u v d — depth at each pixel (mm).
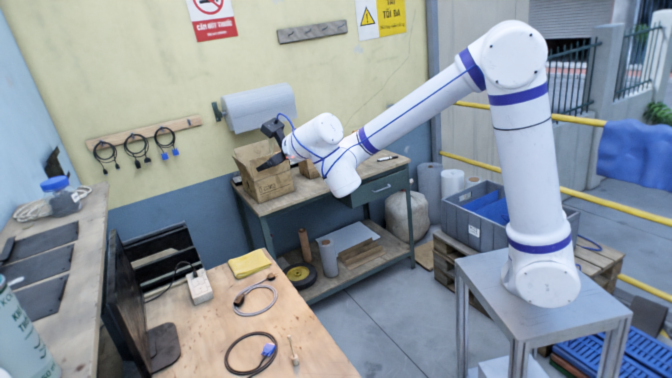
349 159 1162
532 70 804
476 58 980
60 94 1863
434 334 2112
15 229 928
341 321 2303
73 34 1820
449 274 2347
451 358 1954
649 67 5210
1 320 404
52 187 931
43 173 1442
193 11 2039
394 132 1155
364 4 2519
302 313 1281
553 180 923
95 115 1960
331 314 2371
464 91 1042
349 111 2708
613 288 2046
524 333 1108
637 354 1679
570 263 989
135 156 2068
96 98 1941
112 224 2153
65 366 487
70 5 1783
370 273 2471
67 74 1854
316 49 2449
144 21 1946
